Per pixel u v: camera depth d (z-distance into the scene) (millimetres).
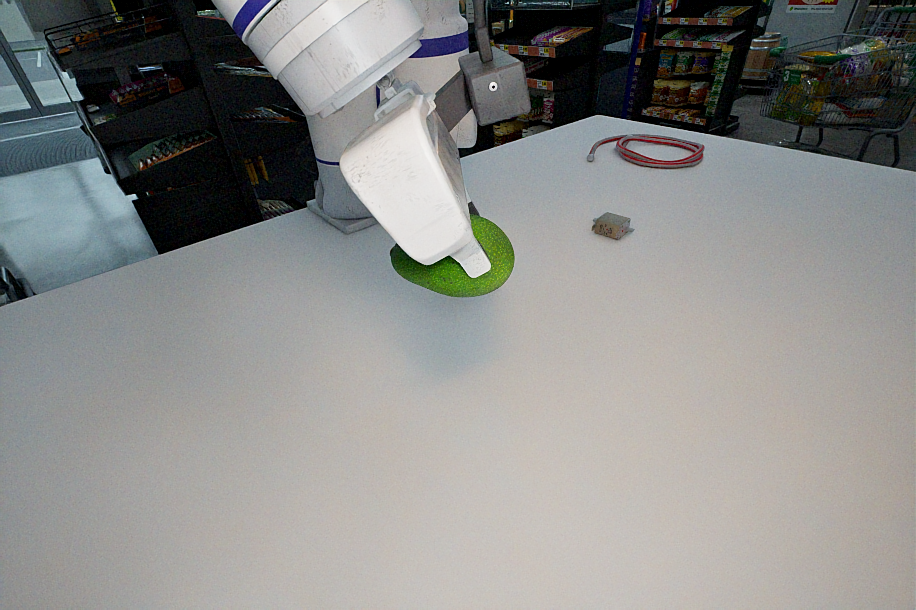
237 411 521
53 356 621
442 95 276
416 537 390
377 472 445
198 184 1478
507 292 695
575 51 2353
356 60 233
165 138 1601
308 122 844
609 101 4338
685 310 635
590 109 2606
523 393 522
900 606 328
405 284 728
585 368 550
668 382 524
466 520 401
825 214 860
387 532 395
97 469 464
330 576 367
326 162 866
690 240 801
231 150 1477
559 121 2498
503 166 1178
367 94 786
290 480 443
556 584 354
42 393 561
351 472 447
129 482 449
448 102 278
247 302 708
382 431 487
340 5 220
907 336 567
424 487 429
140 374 581
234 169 1509
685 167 1107
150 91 1551
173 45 1287
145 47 1249
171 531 405
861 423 463
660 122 3981
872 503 393
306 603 351
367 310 674
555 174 1110
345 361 583
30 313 714
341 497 425
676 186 1010
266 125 1543
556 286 701
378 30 232
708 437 459
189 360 600
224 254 847
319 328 643
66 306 725
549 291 691
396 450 466
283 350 607
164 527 408
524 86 230
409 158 217
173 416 519
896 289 651
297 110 2232
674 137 1317
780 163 1099
